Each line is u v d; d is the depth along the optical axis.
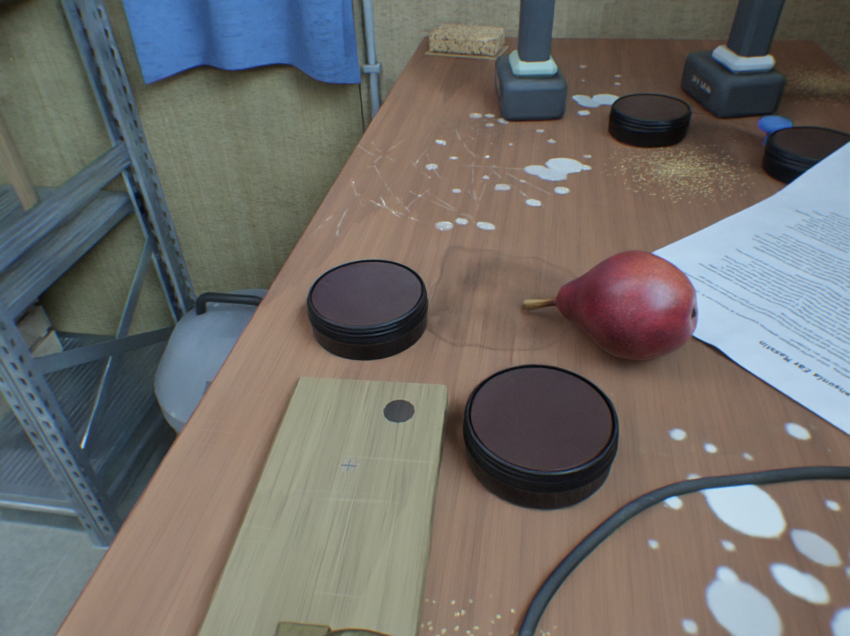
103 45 1.159
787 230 0.538
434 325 0.455
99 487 1.244
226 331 1.136
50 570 1.290
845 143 0.603
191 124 1.268
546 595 0.292
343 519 0.309
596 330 0.395
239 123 1.250
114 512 1.297
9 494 1.266
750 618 0.286
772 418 0.379
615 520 0.321
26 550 1.326
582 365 0.419
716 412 0.384
